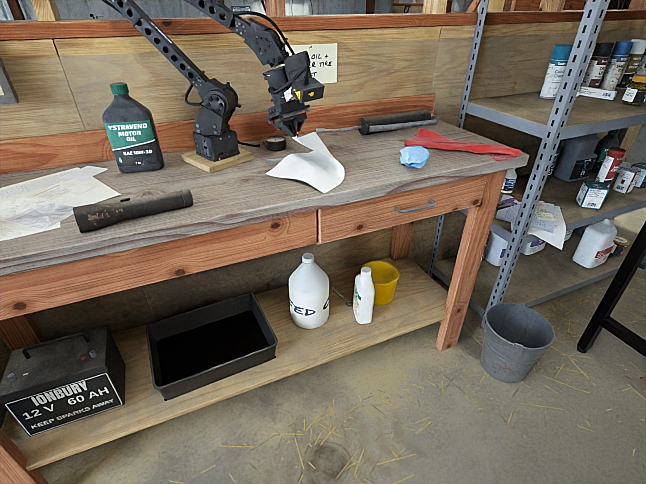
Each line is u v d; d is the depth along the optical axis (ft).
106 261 2.631
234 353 4.383
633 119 4.385
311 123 4.259
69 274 2.571
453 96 4.963
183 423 4.419
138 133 3.162
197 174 3.306
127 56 3.301
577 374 4.980
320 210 3.132
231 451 4.143
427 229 6.108
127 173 3.330
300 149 3.854
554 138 3.964
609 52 5.070
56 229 2.516
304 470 3.973
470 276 4.623
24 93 3.143
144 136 3.188
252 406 4.601
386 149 3.846
